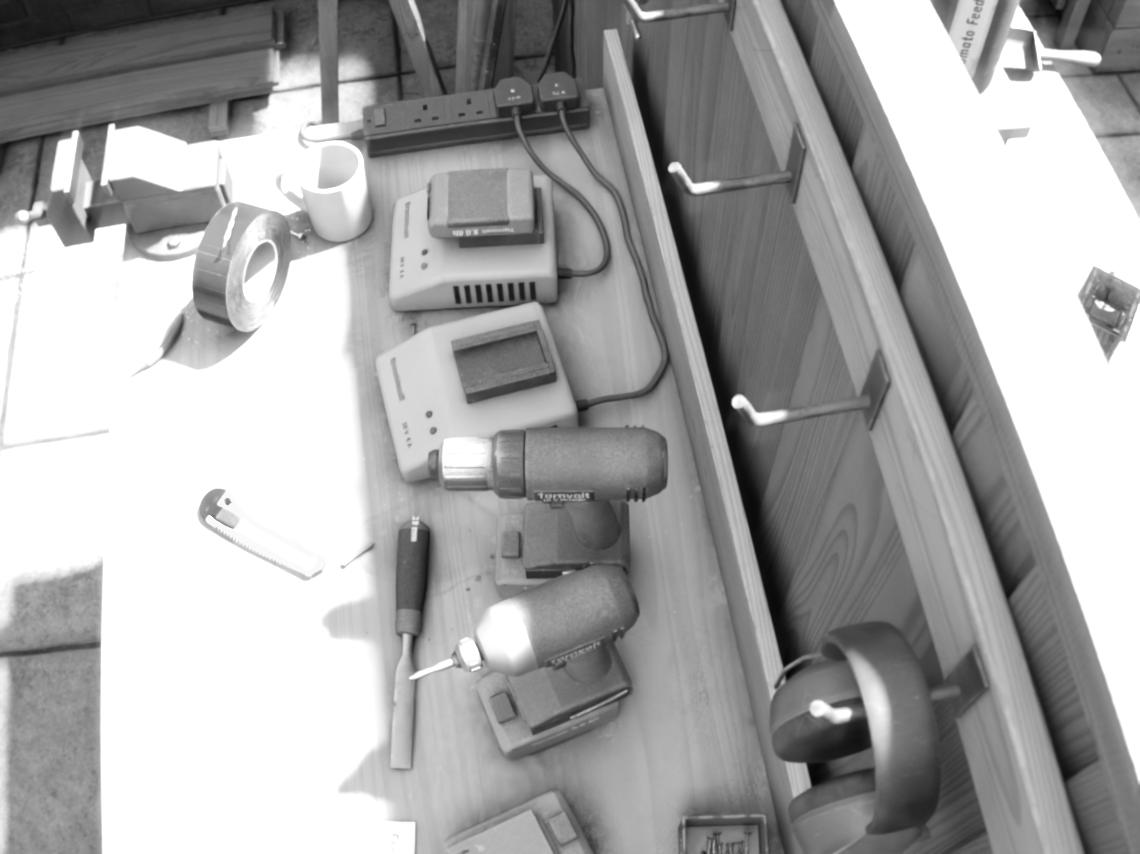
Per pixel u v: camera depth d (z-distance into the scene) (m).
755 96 0.811
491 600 1.134
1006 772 0.522
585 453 0.938
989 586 0.551
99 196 1.318
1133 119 2.707
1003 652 0.533
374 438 1.227
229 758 1.049
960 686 0.566
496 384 1.160
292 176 1.315
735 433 1.204
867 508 0.779
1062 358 0.535
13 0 2.751
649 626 1.119
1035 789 0.498
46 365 2.334
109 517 1.178
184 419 1.240
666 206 1.391
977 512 0.573
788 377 0.951
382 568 1.151
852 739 0.675
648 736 1.063
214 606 1.128
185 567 1.150
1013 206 0.584
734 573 1.072
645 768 1.048
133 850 1.000
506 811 0.982
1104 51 2.724
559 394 1.177
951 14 0.874
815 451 0.894
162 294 1.328
